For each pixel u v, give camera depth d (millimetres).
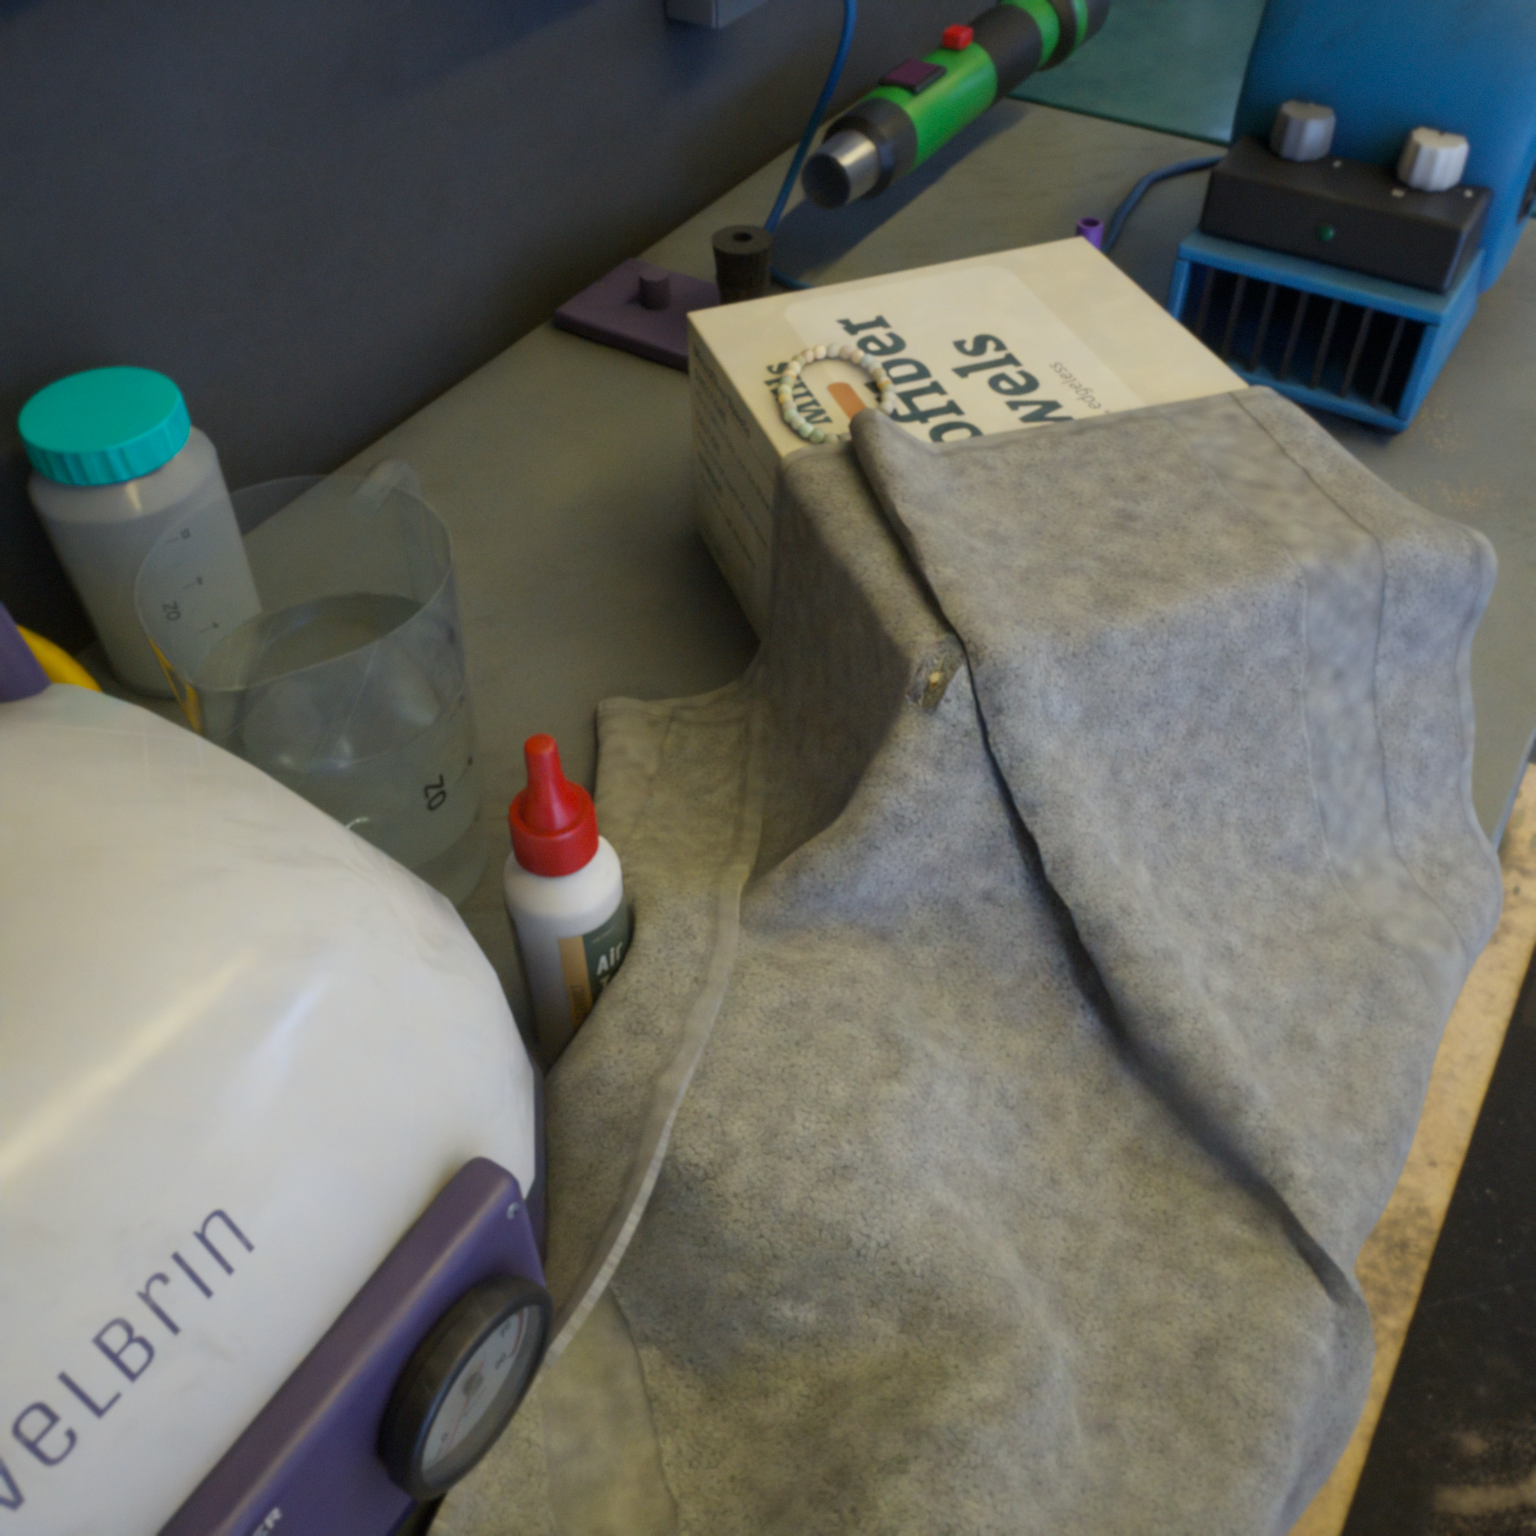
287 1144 318
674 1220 444
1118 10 1284
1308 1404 449
